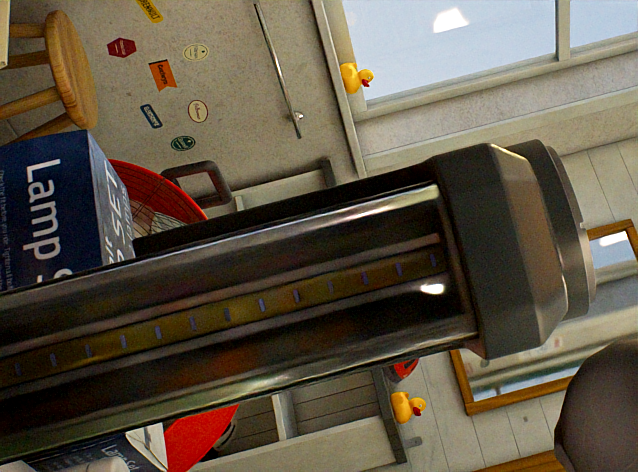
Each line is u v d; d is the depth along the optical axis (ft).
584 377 0.305
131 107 10.903
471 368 11.871
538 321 0.699
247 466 10.621
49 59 8.587
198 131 11.415
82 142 1.813
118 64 10.402
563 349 11.881
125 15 9.943
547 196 0.730
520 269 0.694
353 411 11.698
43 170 1.790
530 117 12.449
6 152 1.812
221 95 11.066
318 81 11.235
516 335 0.703
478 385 11.757
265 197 12.237
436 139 12.403
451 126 12.480
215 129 11.452
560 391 11.670
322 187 12.335
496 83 12.681
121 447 1.607
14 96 10.418
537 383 11.700
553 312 0.709
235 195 12.092
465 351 11.986
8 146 1.817
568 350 11.868
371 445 10.909
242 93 11.114
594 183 13.030
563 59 12.619
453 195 0.695
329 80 11.262
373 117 12.658
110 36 10.101
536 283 0.696
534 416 11.551
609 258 12.422
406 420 10.828
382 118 12.643
